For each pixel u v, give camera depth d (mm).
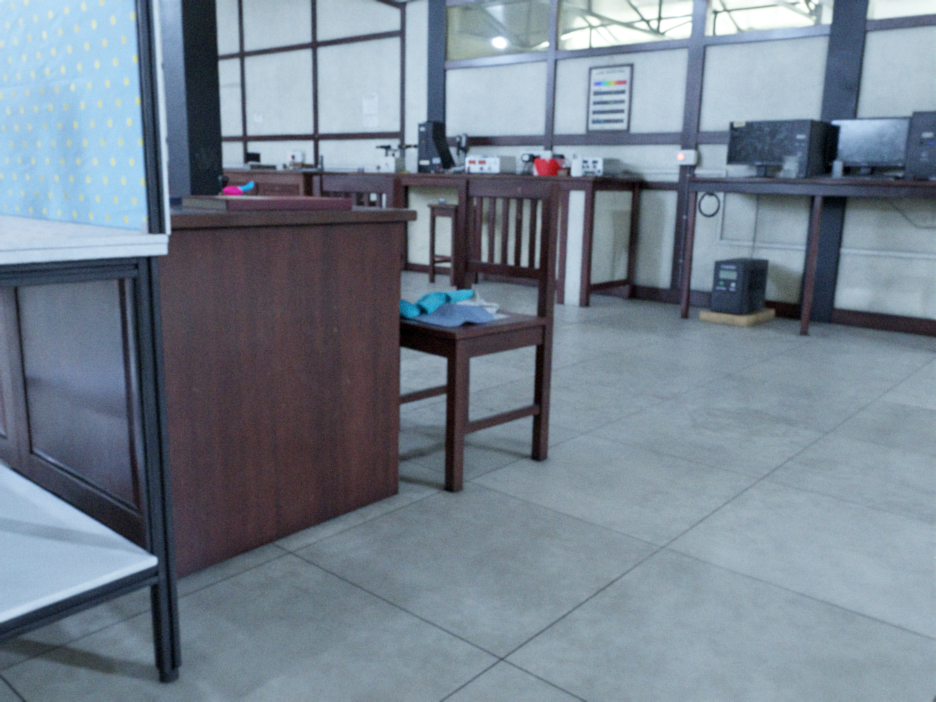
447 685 1331
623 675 1370
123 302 1562
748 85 5110
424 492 2146
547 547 1842
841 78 4728
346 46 7429
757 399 3165
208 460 1668
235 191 2321
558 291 5493
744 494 2187
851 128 4582
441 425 2732
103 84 1236
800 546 1879
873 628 1536
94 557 1259
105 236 1119
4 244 1016
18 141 1461
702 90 5309
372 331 1967
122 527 1708
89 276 1115
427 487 2181
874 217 4747
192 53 3925
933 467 2437
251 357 1710
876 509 2106
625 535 1914
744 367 3717
